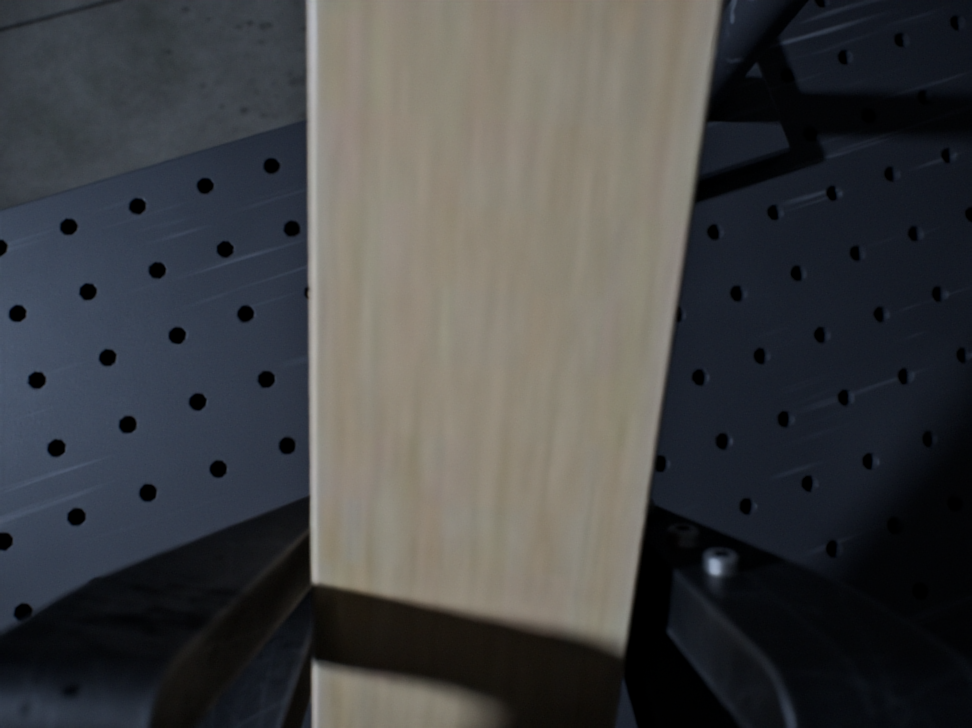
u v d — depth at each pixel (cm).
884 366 28.0
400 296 8.1
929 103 29.3
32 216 26.6
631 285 8.0
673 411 27.3
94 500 25.7
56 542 25.5
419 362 8.3
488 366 8.3
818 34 29.3
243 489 26.1
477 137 7.6
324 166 7.7
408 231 7.9
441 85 7.4
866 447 27.6
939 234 28.7
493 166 7.6
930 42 29.6
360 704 9.7
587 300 8.1
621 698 26.1
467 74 7.4
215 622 7.8
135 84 119.0
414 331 8.2
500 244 7.9
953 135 29.2
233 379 26.4
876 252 28.5
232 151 27.3
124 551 25.6
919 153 29.0
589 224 7.8
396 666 9.6
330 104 7.5
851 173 28.8
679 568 9.4
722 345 27.7
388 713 9.8
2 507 25.5
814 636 7.5
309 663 11.3
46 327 26.2
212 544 10.0
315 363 8.3
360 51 7.3
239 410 26.3
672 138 7.5
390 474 8.7
